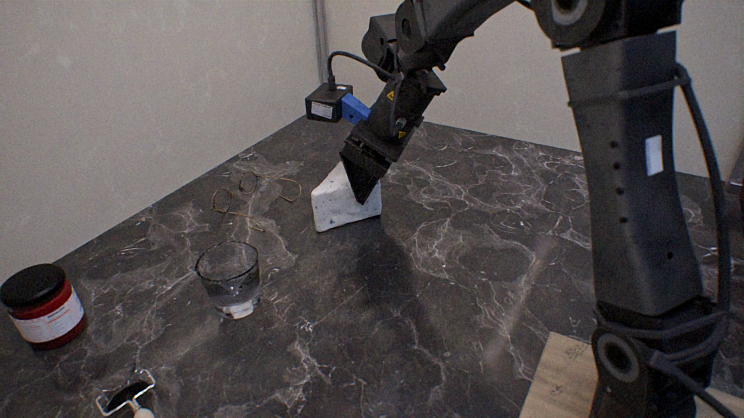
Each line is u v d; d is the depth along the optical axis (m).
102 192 0.717
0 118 0.576
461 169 0.865
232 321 0.573
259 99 0.960
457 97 0.981
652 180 0.339
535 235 0.695
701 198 0.762
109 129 0.702
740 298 0.576
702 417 0.437
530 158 0.891
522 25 0.848
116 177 0.731
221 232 0.726
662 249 0.340
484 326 0.554
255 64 0.926
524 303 0.583
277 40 0.962
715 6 0.696
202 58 0.814
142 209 0.787
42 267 0.544
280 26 0.959
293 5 0.976
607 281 0.363
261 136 0.993
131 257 0.682
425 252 0.671
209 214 0.768
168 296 0.613
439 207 0.764
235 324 0.569
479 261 0.651
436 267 0.644
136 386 0.500
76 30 0.627
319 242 0.698
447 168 0.869
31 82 0.596
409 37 0.562
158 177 0.798
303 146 0.964
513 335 0.542
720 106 0.754
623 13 0.296
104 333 0.563
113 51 0.677
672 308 0.355
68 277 0.649
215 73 0.847
